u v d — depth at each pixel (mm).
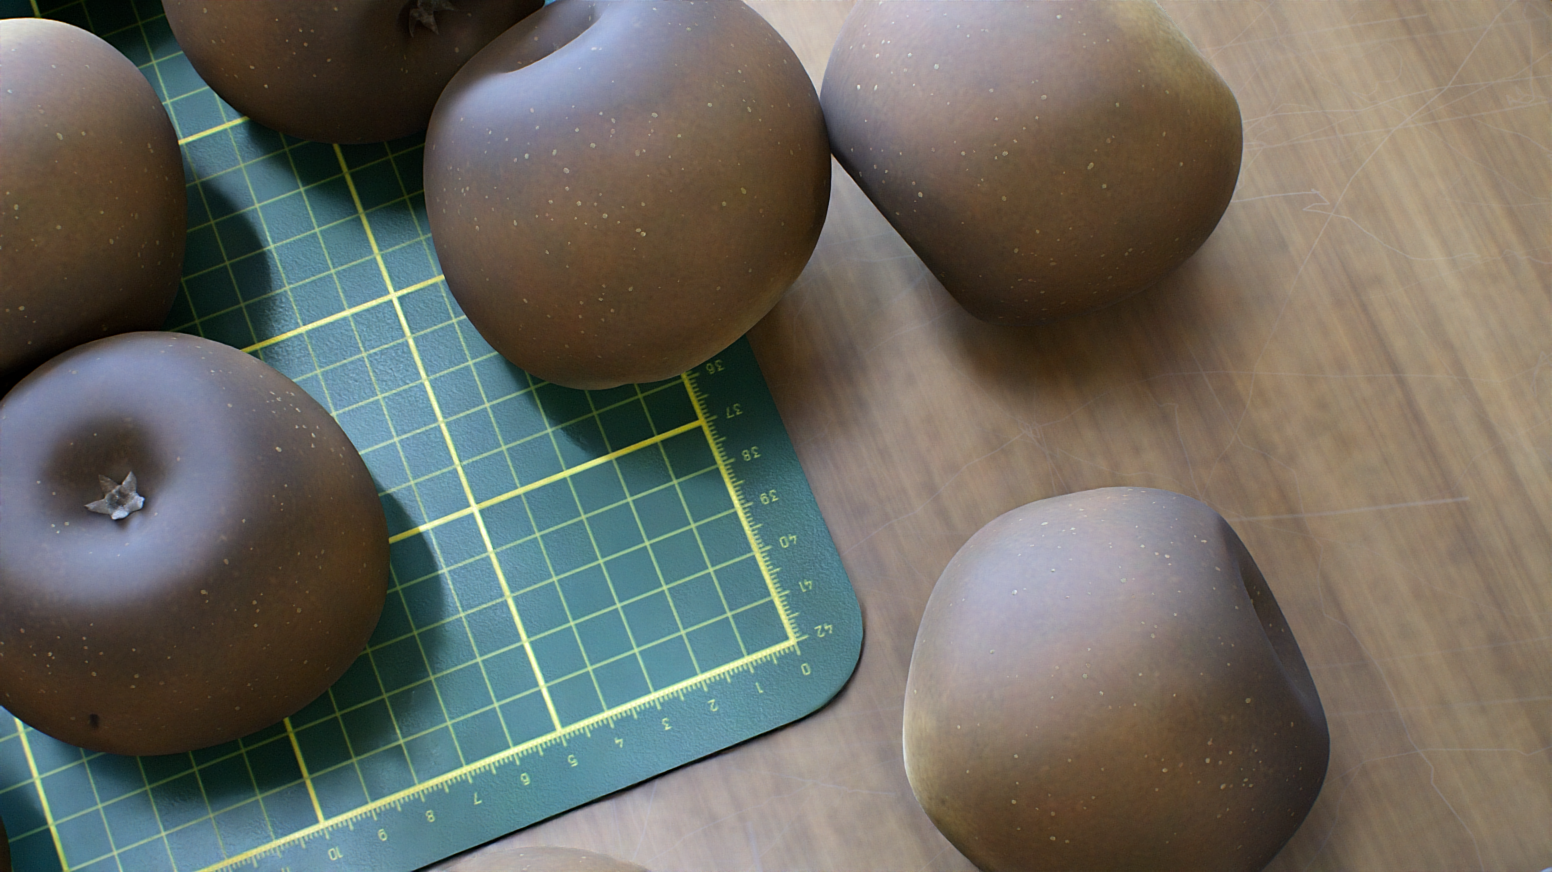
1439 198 573
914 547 553
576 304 502
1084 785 464
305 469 496
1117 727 462
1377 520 553
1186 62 508
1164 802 466
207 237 572
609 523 552
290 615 491
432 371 563
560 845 536
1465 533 551
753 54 509
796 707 541
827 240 573
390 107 536
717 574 549
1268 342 564
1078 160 497
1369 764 538
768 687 542
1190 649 465
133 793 538
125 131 509
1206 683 464
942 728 474
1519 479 554
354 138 542
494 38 543
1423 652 544
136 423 490
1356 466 556
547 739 540
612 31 500
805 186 511
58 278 500
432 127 521
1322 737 486
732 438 557
